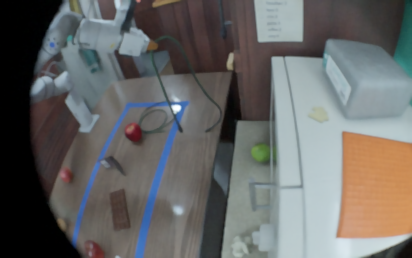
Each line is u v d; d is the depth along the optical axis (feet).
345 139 0.868
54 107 2.938
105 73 5.879
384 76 0.781
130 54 1.197
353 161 0.776
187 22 3.243
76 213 1.514
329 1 1.144
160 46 10.475
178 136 2.351
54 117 2.944
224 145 4.664
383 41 1.267
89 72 5.835
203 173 1.972
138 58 8.465
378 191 0.642
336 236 0.563
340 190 0.703
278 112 1.064
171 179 1.935
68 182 1.788
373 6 1.061
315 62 1.399
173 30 3.368
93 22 0.910
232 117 3.797
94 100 7.028
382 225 0.525
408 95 0.782
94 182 1.881
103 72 5.844
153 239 1.446
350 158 0.790
